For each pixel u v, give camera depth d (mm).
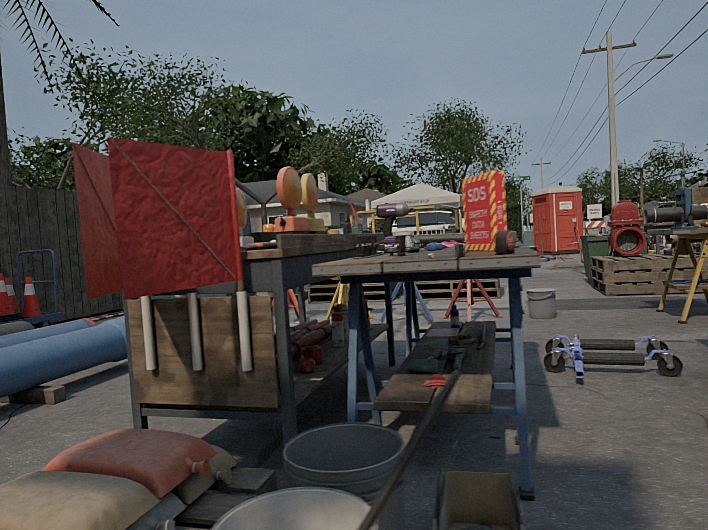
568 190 16662
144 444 1482
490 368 2130
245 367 1793
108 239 1625
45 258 6620
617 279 6233
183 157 1600
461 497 1536
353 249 2687
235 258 1777
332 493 1044
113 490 1227
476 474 1518
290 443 1316
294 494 1059
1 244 6048
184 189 1602
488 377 1999
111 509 1171
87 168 1513
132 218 1441
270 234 2493
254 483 1609
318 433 1400
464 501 1534
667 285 4717
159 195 1520
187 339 1891
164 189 1535
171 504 1410
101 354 3581
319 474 1139
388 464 1173
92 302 7339
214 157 1712
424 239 5181
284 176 2151
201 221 1655
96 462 1402
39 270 6526
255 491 1572
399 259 1753
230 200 1763
